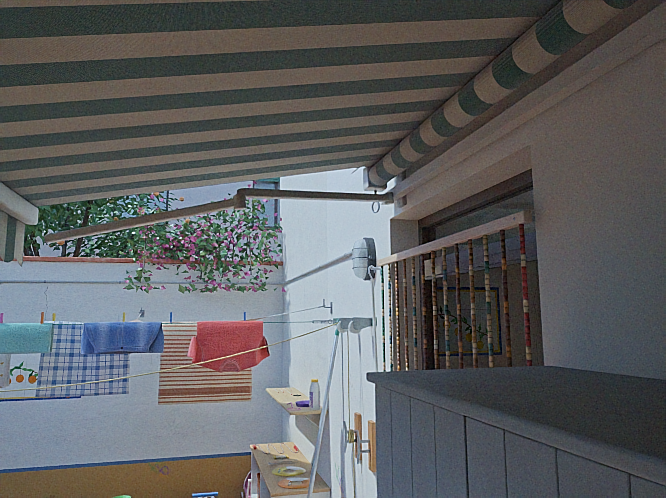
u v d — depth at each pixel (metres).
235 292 5.053
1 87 0.978
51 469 4.462
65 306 4.662
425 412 0.847
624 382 0.884
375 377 1.042
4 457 4.388
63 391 2.715
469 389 0.813
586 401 0.686
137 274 4.619
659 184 0.960
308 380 3.885
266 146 1.638
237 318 5.024
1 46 0.850
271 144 1.628
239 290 4.883
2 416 4.425
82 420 4.572
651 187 0.977
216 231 5.066
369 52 1.122
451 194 1.875
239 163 1.768
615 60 1.012
